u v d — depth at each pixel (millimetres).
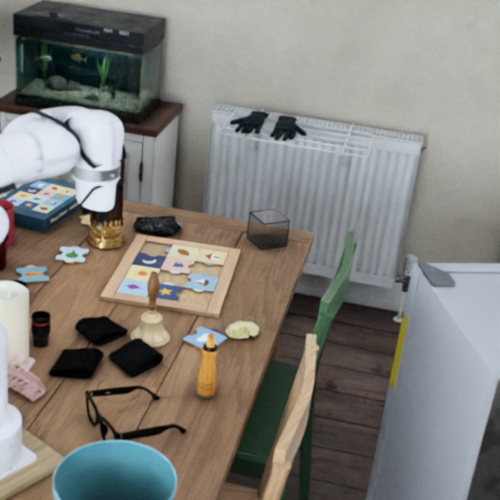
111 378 1858
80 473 1488
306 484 2624
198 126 3598
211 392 1820
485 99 3331
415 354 2194
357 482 2788
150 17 3363
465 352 1928
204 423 1758
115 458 1509
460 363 1951
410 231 3603
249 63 3452
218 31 3425
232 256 2358
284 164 3460
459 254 3602
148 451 1493
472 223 3538
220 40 3437
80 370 1862
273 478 1522
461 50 3276
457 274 2178
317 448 2913
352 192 3456
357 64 3371
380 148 3356
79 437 1687
